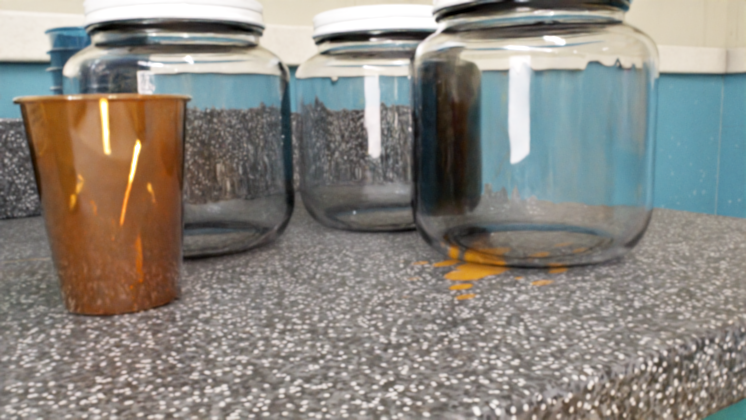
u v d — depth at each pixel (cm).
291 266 37.9
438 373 22.1
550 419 20.9
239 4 39.5
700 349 25.1
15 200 58.7
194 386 21.5
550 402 20.8
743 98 116.9
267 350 24.6
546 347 24.2
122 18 37.2
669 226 47.5
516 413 20.0
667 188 114.4
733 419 31.3
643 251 39.6
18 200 58.8
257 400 20.3
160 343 25.6
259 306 30.2
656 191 112.9
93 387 21.6
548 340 24.9
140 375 22.5
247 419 19.1
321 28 47.2
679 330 25.7
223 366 23.1
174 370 22.9
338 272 36.3
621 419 22.9
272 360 23.6
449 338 25.4
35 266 39.5
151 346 25.3
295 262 38.9
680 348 24.5
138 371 22.9
